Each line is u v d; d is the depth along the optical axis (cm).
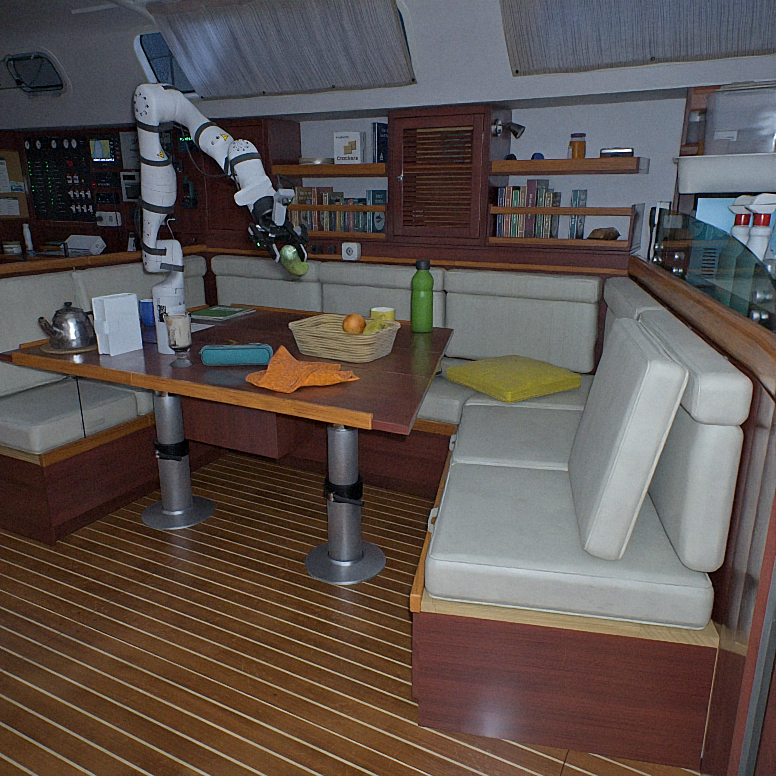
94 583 210.6
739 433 124.0
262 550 228.7
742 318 135.1
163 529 242.8
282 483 280.0
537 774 142.3
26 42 347.2
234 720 156.6
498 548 144.7
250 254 349.5
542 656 143.1
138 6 291.0
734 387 120.5
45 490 225.7
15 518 238.9
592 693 143.2
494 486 173.8
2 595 205.1
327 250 326.1
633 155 277.5
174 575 214.4
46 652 180.0
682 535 132.8
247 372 179.4
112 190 391.6
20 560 223.9
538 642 142.3
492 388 243.2
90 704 162.0
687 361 132.9
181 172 367.9
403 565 219.3
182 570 217.2
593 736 146.2
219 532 240.7
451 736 151.8
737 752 111.0
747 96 220.2
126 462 253.9
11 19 323.2
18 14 315.0
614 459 131.7
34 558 225.0
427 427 252.4
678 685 138.7
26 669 173.9
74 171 408.9
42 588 208.3
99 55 333.1
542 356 279.1
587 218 292.3
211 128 163.0
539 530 152.3
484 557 141.8
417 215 317.3
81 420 236.3
